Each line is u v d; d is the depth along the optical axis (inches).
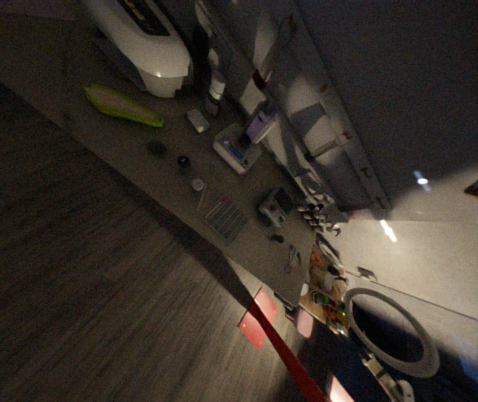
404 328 48.43
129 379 28.12
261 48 12.30
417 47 7.86
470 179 10.55
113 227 31.57
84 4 8.56
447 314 26.43
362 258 30.34
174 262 37.31
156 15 10.42
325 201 20.30
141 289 32.16
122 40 9.20
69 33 9.93
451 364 47.00
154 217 36.79
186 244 40.10
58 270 25.79
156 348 31.52
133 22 9.22
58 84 9.02
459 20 6.69
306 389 28.08
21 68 8.21
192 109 14.85
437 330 34.10
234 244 14.37
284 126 15.13
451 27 6.92
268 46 11.90
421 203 13.95
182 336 34.88
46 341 23.50
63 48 9.55
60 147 29.31
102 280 28.82
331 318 25.32
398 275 26.94
